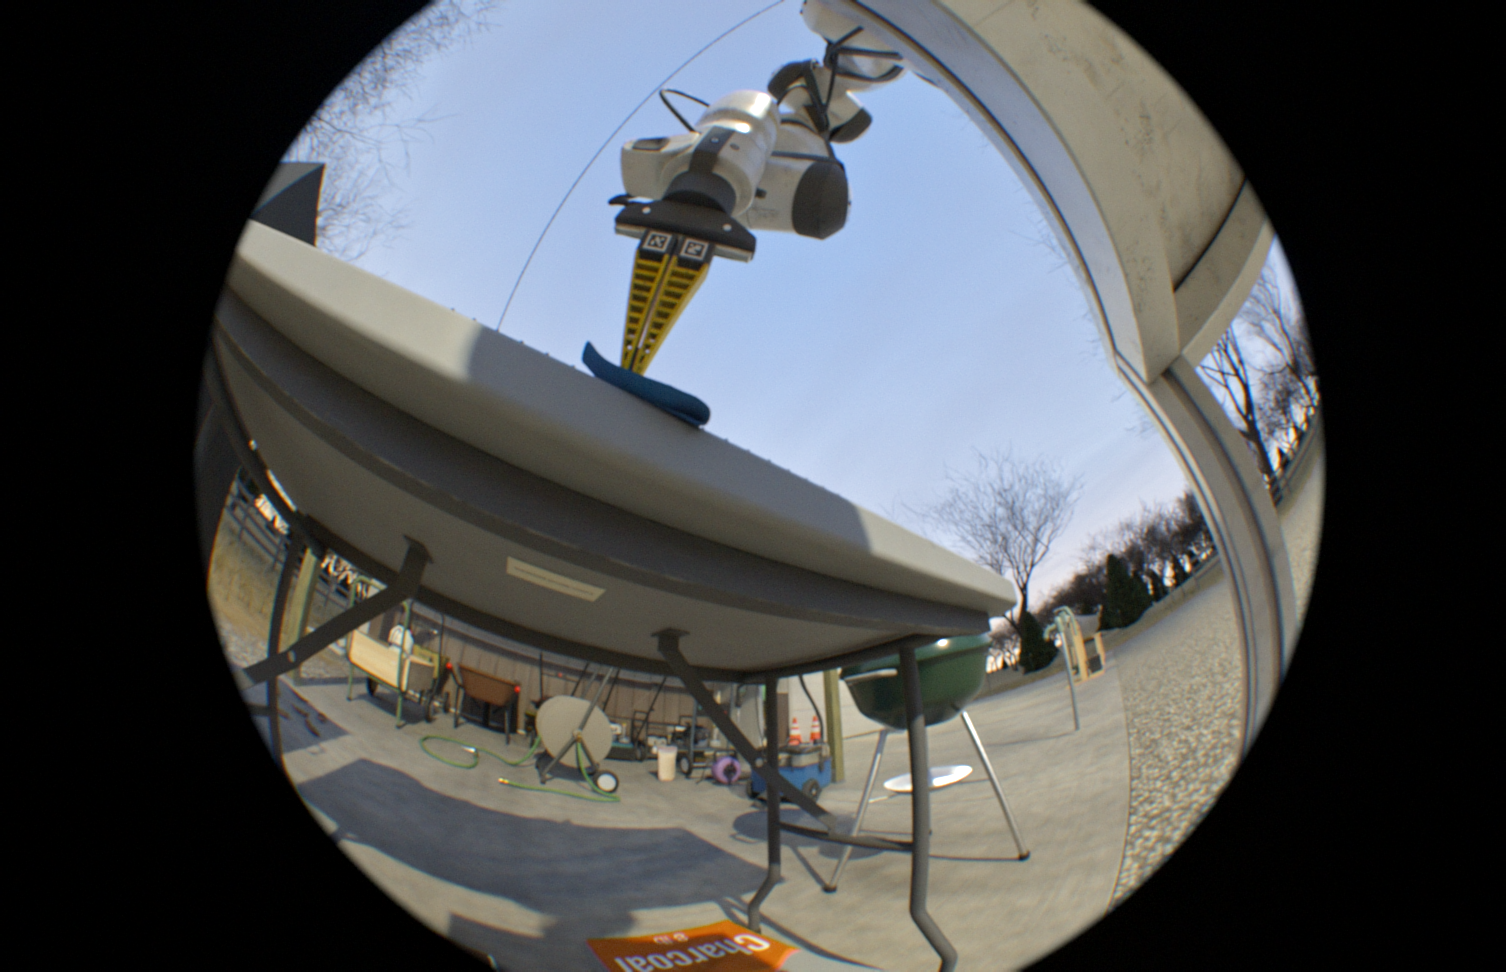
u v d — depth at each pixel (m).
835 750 1.954
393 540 0.245
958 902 0.220
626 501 0.172
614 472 0.154
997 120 0.066
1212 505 0.068
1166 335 0.086
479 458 0.136
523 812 0.678
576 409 0.144
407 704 1.369
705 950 0.139
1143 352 0.099
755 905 0.304
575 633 0.457
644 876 0.478
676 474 0.164
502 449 0.139
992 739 1.961
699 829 0.954
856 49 0.194
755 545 0.209
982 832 0.535
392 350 0.091
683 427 0.181
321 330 0.064
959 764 1.548
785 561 0.228
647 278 0.233
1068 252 0.109
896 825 0.839
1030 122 0.050
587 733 1.494
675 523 0.188
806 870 0.574
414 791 0.365
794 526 0.198
